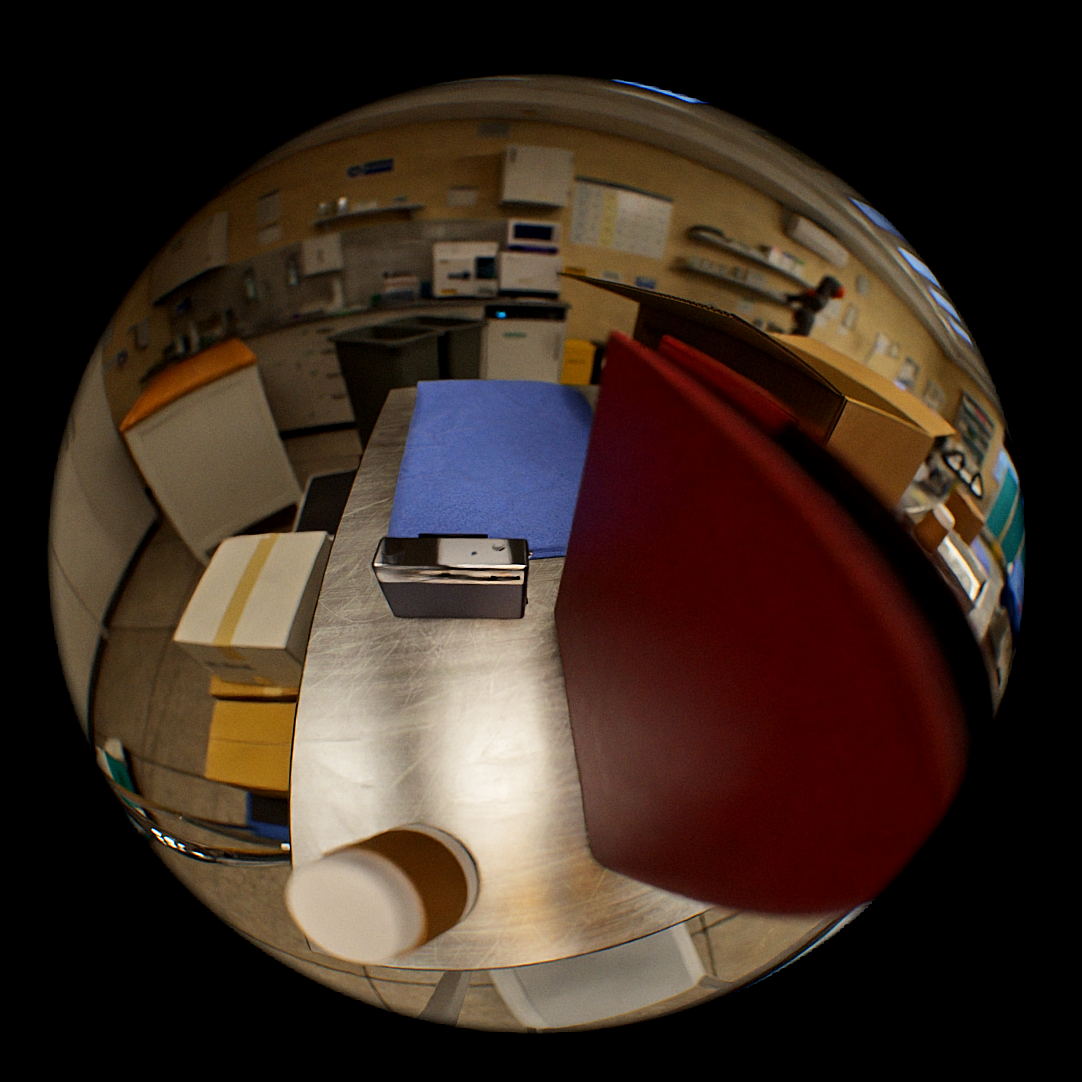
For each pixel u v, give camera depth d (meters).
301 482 1.824
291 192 1.141
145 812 0.432
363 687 0.215
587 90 0.647
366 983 0.327
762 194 1.555
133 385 1.241
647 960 0.347
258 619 0.518
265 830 0.551
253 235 1.290
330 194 1.301
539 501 0.368
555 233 1.715
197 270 1.110
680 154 1.360
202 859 0.126
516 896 0.134
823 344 0.564
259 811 0.581
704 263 2.071
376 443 0.445
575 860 0.151
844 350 2.867
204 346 1.455
